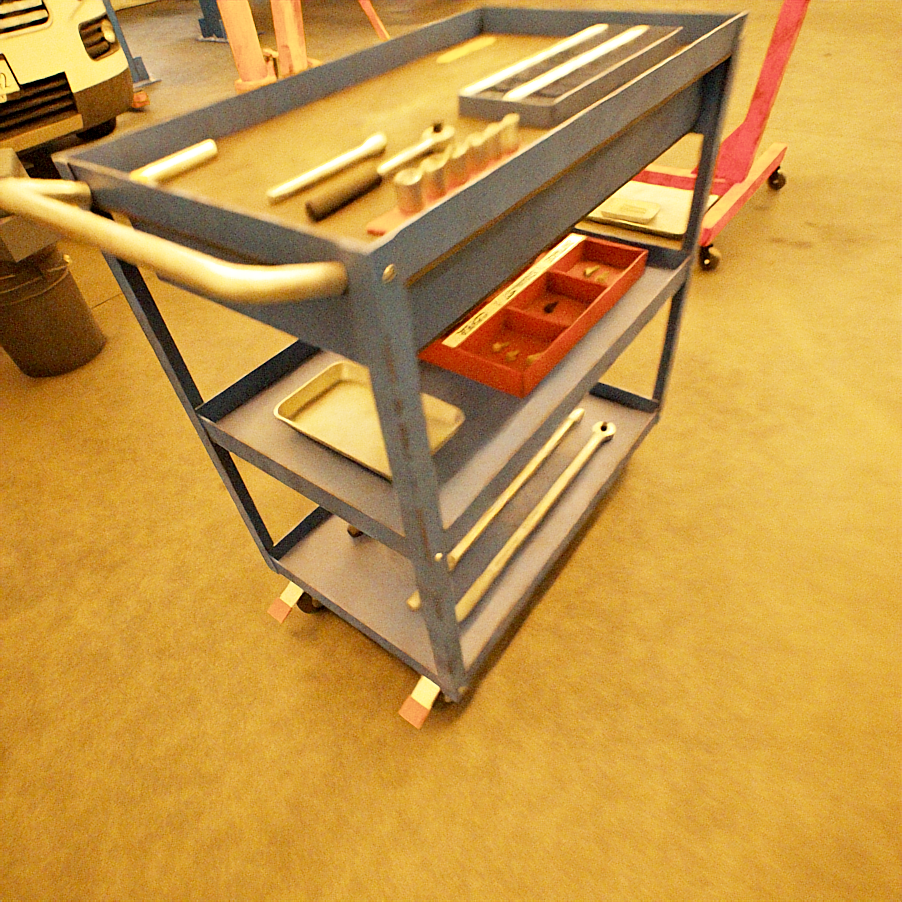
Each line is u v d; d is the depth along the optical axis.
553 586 1.185
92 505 1.455
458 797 0.934
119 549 1.349
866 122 2.781
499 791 0.935
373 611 1.026
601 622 1.122
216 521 1.383
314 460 0.810
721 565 1.186
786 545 1.206
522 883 0.850
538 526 1.124
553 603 1.159
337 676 1.092
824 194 2.295
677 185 2.200
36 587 1.294
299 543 1.145
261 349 1.874
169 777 0.993
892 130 2.686
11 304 1.676
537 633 1.117
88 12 2.838
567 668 1.065
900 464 1.328
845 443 1.386
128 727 1.058
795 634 1.073
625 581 1.179
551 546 1.090
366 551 1.118
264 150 0.686
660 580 1.174
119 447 1.599
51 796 0.988
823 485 1.305
